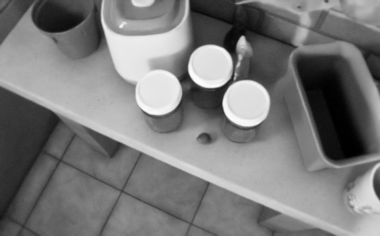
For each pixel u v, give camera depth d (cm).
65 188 126.9
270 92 65.9
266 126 63.1
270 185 58.6
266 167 59.9
